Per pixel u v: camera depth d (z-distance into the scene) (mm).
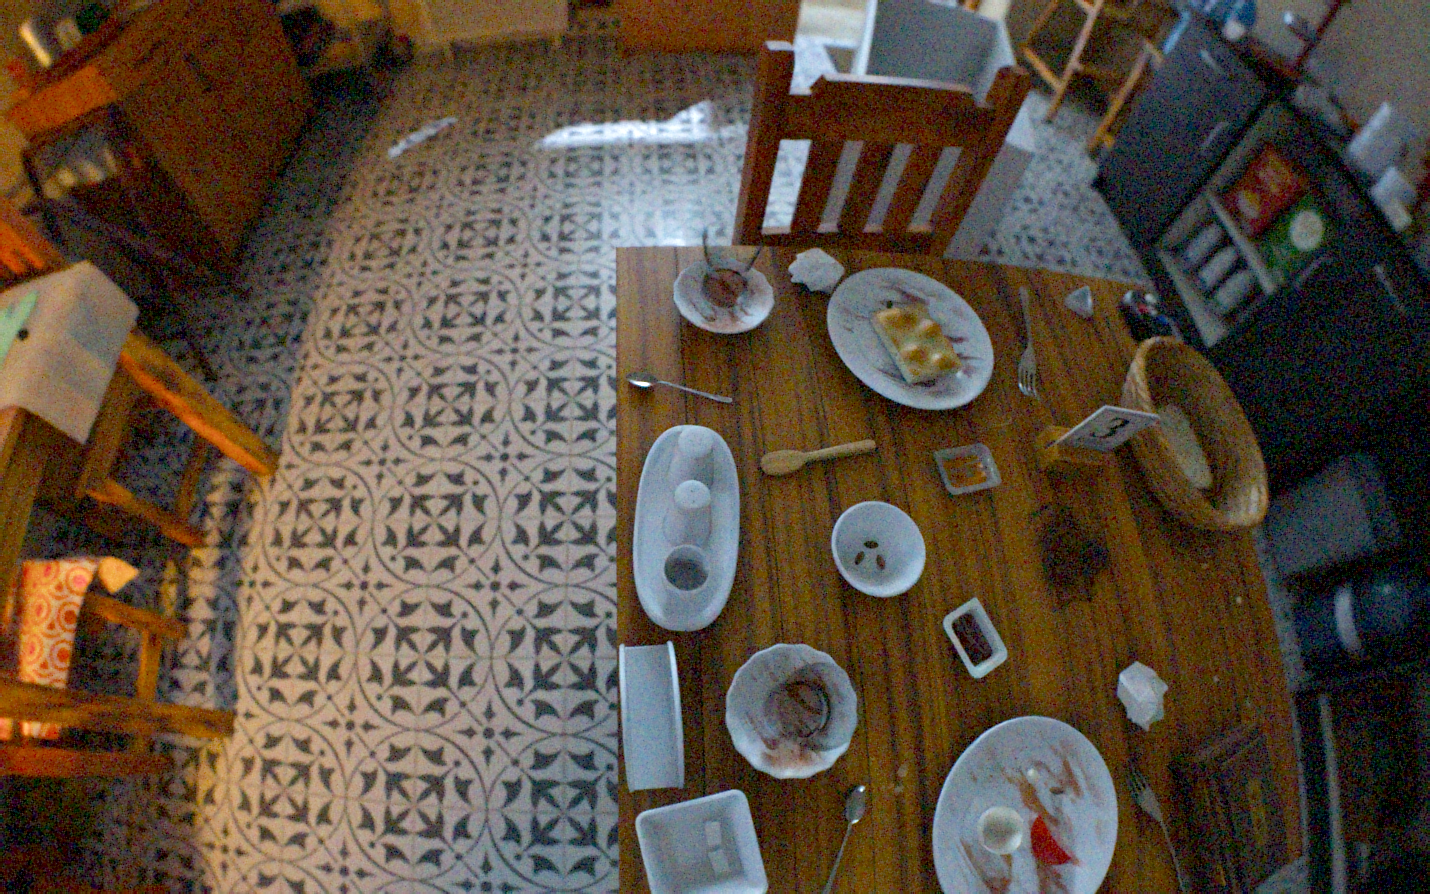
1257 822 343
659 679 474
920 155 708
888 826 428
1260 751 367
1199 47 1067
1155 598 486
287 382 1521
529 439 1424
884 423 564
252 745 1159
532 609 1270
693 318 593
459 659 1232
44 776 1099
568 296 1591
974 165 708
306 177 1891
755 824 434
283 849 1074
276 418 1477
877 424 564
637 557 504
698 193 1748
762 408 572
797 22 1900
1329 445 995
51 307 692
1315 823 915
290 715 1186
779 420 567
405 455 1419
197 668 1224
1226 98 1045
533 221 1716
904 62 1602
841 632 490
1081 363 592
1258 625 465
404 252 1690
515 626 1257
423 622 1263
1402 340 686
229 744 1158
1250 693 439
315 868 1062
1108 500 527
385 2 1935
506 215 1732
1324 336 930
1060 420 563
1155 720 429
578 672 1218
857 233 853
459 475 1394
